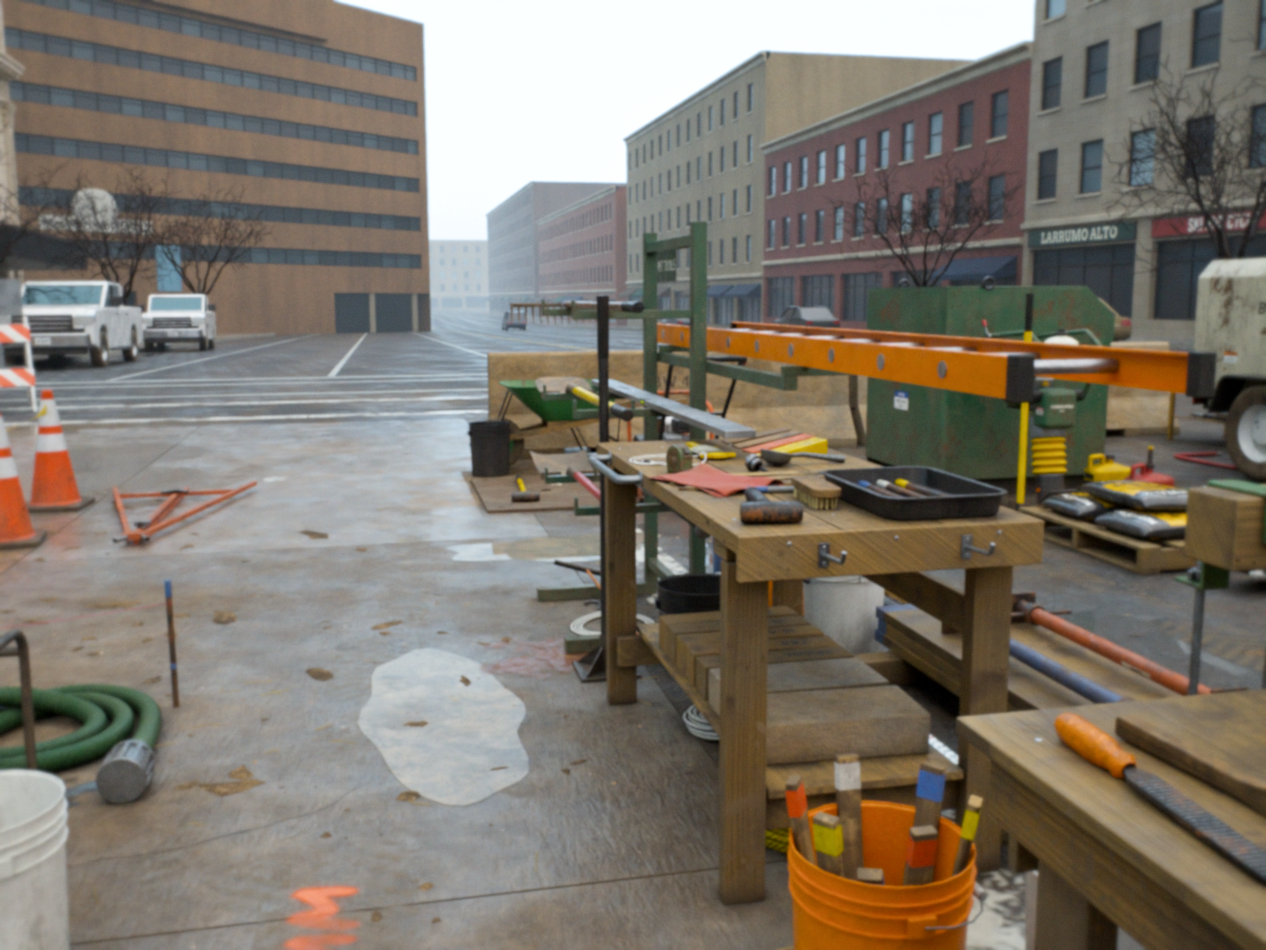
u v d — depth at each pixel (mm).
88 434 10624
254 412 12583
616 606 3479
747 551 2154
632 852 2589
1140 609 4555
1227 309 8020
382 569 5289
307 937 2252
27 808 2157
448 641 4182
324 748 3196
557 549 5687
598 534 6040
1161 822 977
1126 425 10057
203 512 6725
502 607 4636
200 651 4079
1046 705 2931
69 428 11113
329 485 7668
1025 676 3154
